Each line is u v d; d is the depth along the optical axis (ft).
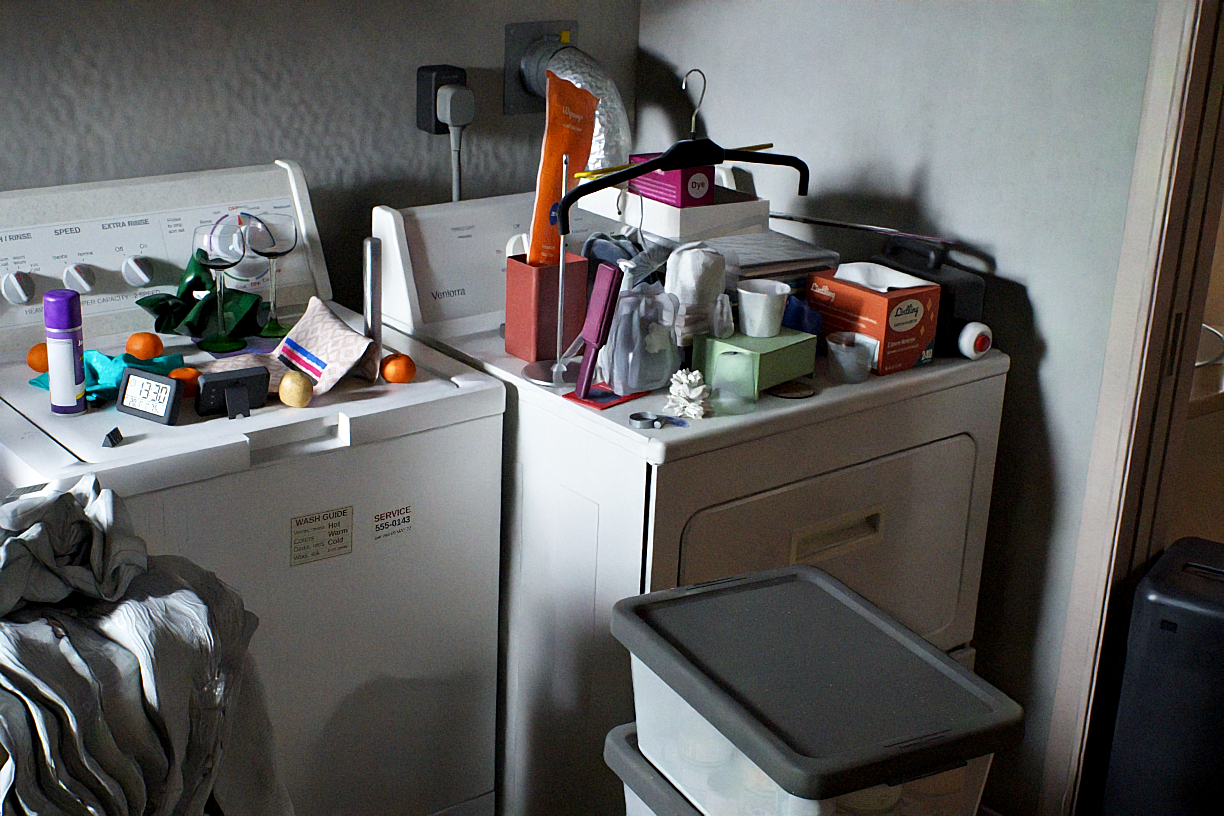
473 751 8.635
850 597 6.678
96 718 5.843
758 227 8.427
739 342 8.003
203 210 8.870
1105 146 8.304
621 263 8.096
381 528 7.842
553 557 8.109
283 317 8.908
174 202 8.782
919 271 8.685
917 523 8.682
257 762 6.512
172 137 9.053
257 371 7.435
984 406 8.774
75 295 7.211
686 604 6.620
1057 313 8.709
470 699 8.517
